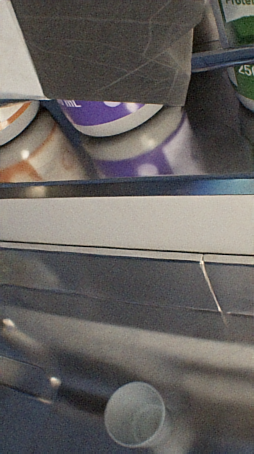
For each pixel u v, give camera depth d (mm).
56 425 447
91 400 451
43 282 570
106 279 487
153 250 424
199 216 350
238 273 376
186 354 442
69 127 211
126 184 167
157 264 413
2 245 521
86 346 501
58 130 214
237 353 419
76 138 201
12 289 619
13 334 560
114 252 435
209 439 375
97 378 466
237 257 369
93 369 476
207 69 113
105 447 409
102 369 471
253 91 143
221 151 153
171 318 479
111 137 189
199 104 178
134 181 164
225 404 391
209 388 408
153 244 414
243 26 124
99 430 424
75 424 439
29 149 213
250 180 141
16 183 198
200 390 410
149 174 161
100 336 502
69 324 533
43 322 553
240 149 149
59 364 499
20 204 438
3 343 557
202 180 150
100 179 172
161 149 168
